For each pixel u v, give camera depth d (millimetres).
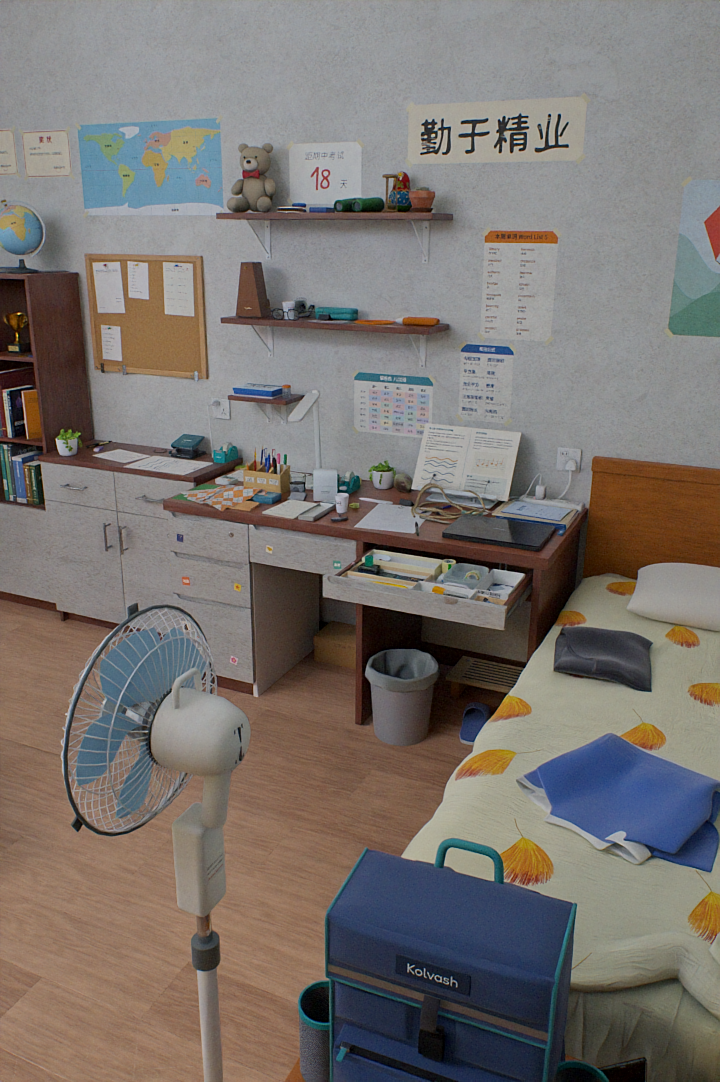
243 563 3282
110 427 4138
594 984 1481
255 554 3247
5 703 3414
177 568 3421
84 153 3764
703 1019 1435
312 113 3305
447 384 3393
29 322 3745
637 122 2868
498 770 2038
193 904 1433
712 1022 1429
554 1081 1265
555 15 2876
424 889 1230
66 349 3937
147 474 3637
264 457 3833
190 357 3828
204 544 3332
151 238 3750
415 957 1154
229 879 2498
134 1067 1936
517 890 1234
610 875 1715
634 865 1742
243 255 3594
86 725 3268
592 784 1955
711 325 2950
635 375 3098
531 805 1920
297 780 2950
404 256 3317
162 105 3549
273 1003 2099
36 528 4053
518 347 3239
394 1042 1236
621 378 3120
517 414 3313
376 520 3132
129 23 3506
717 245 2874
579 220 3027
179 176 3609
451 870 1299
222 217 3350
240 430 3844
